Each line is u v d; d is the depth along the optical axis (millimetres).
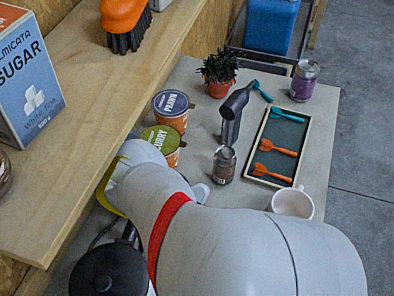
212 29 1665
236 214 207
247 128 1030
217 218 206
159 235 255
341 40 2776
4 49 362
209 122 1044
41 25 571
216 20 1696
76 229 817
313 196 893
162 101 942
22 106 411
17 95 398
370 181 1984
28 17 378
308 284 189
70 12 625
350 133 2197
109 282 520
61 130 459
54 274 772
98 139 451
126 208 388
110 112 479
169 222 248
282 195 816
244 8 2275
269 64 1917
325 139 1006
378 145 2141
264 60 2109
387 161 2069
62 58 548
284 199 834
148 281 546
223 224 199
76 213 397
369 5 3092
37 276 708
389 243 1763
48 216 385
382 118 2275
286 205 856
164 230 250
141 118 1025
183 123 958
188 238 214
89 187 410
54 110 463
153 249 258
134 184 383
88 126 464
